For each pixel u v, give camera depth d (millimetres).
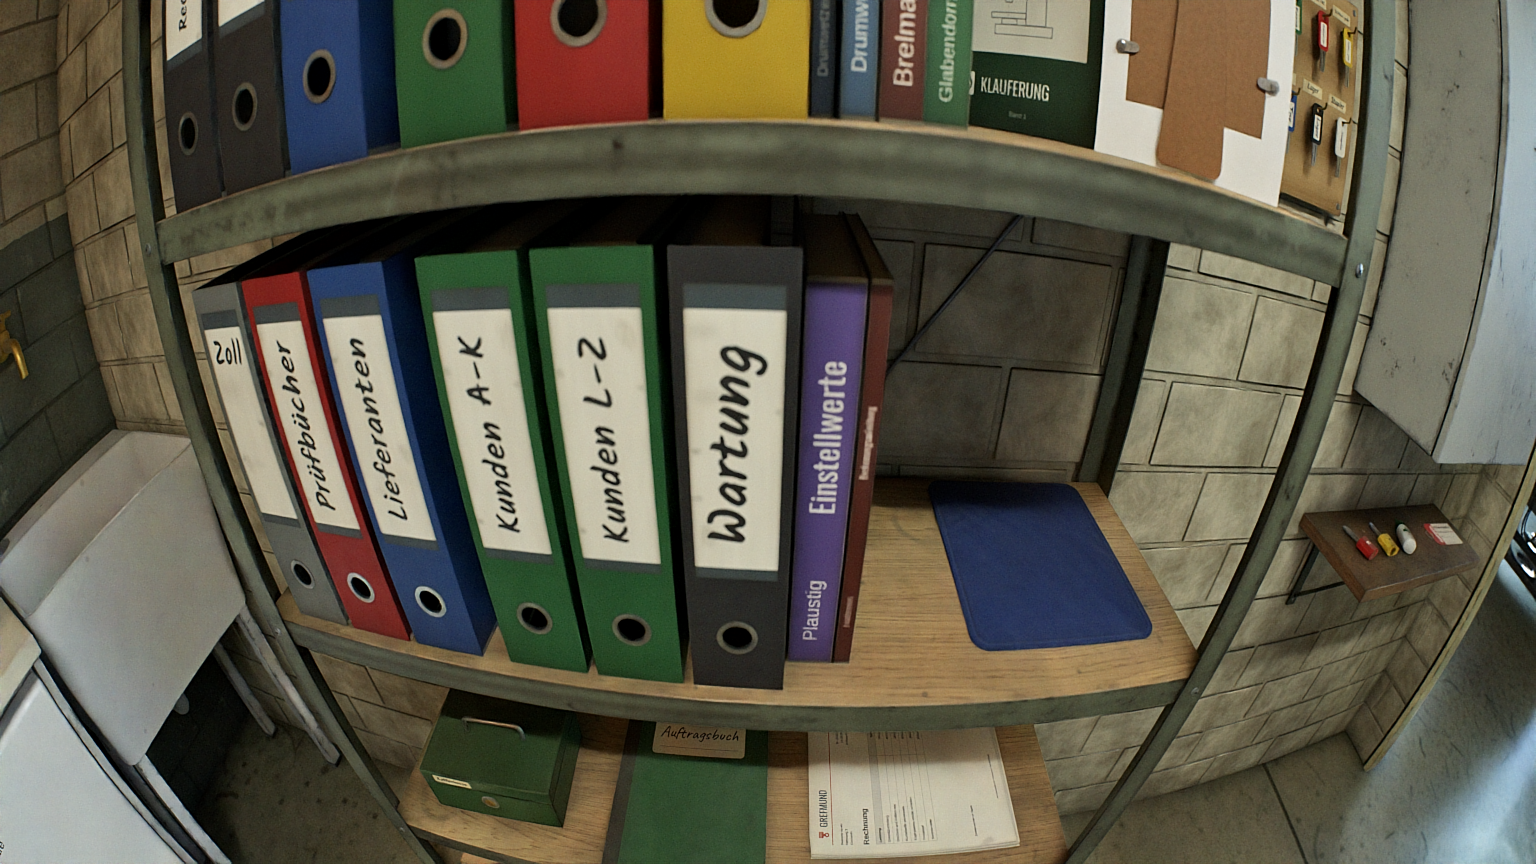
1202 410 667
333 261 350
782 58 269
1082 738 983
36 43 324
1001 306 630
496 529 408
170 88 253
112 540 536
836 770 790
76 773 312
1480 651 1056
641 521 397
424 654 468
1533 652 850
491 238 401
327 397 368
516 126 300
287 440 387
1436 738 893
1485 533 644
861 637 514
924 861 668
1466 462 428
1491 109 240
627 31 265
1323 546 674
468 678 471
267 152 285
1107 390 657
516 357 348
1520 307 308
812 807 741
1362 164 231
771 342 337
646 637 446
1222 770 1093
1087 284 610
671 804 723
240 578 935
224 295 331
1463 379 379
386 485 398
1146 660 466
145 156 260
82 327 659
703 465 375
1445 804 692
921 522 650
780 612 427
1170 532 758
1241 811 1015
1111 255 594
